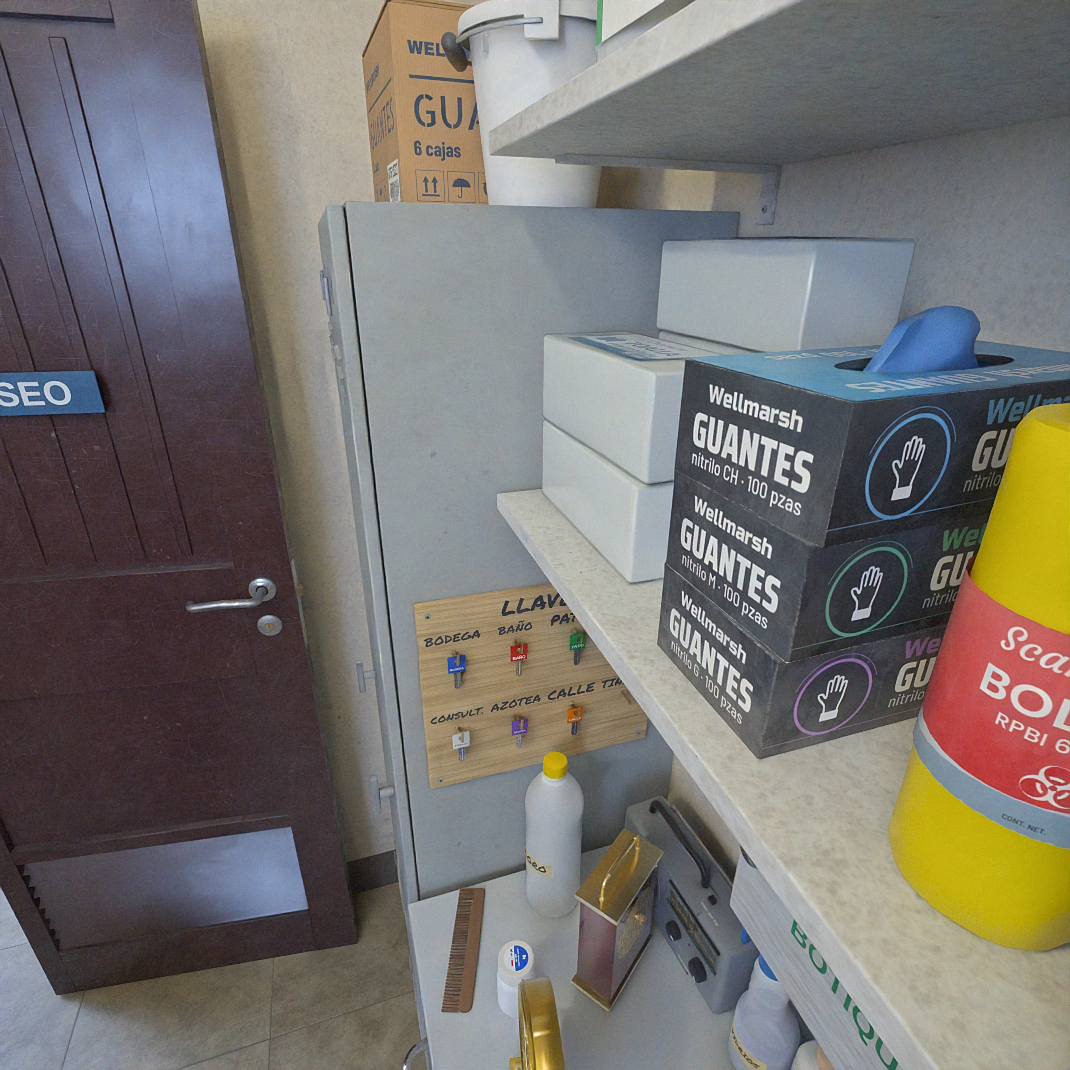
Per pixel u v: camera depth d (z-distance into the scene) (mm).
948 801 257
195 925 1616
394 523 733
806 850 301
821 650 328
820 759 355
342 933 1715
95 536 1182
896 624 341
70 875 1486
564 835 870
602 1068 770
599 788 1026
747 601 346
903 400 273
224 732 1408
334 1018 1581
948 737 252
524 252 660
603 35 489
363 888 1887
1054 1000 242
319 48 1076
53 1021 1571
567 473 645
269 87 1076
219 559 1243
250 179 1118
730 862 924
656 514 516
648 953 896
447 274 644
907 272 499
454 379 689
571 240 670
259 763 1460
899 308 510
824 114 404
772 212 664
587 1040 797
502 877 1003
